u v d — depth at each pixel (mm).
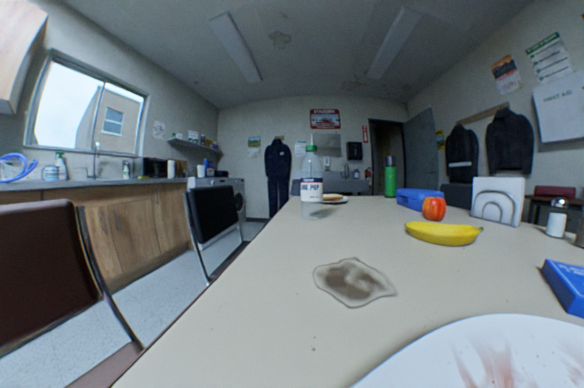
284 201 2579
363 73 1622
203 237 487
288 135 2578
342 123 2403
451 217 255
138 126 1123
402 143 2340
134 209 771
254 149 2696
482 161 744
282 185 2560
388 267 139
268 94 2419
